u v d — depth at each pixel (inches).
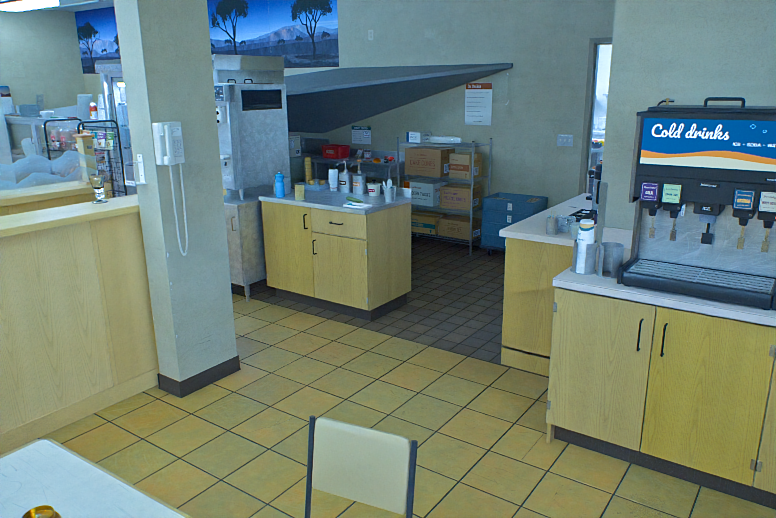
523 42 245.09
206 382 150.93
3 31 382.70
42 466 69.59
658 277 105.44
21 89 396.02
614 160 132.72
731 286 100.70
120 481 66.83
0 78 385.24
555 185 250.94
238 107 194.72
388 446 70.01
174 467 118.92
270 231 203.27
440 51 266.79
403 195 197.63
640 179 106.06
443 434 129.27
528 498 109.06
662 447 111.16
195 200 140.55
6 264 119.29
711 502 107.58
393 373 156.43
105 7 394.62
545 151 250.10
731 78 116.94
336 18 294.06
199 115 138.01
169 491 111.91
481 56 256.55
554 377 120.42
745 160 96.22
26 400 126.34
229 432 130.68
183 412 138.83
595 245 115.94
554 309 117.07
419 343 174.18
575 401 119.01
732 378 101.66
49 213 129.85
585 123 237.95
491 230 253.43
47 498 64.19
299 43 310.50
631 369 111.16
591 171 168.53
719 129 97.29
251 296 214.05
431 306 202.83
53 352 129.44
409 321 190.48
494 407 139.61
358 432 71.50
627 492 110.39
